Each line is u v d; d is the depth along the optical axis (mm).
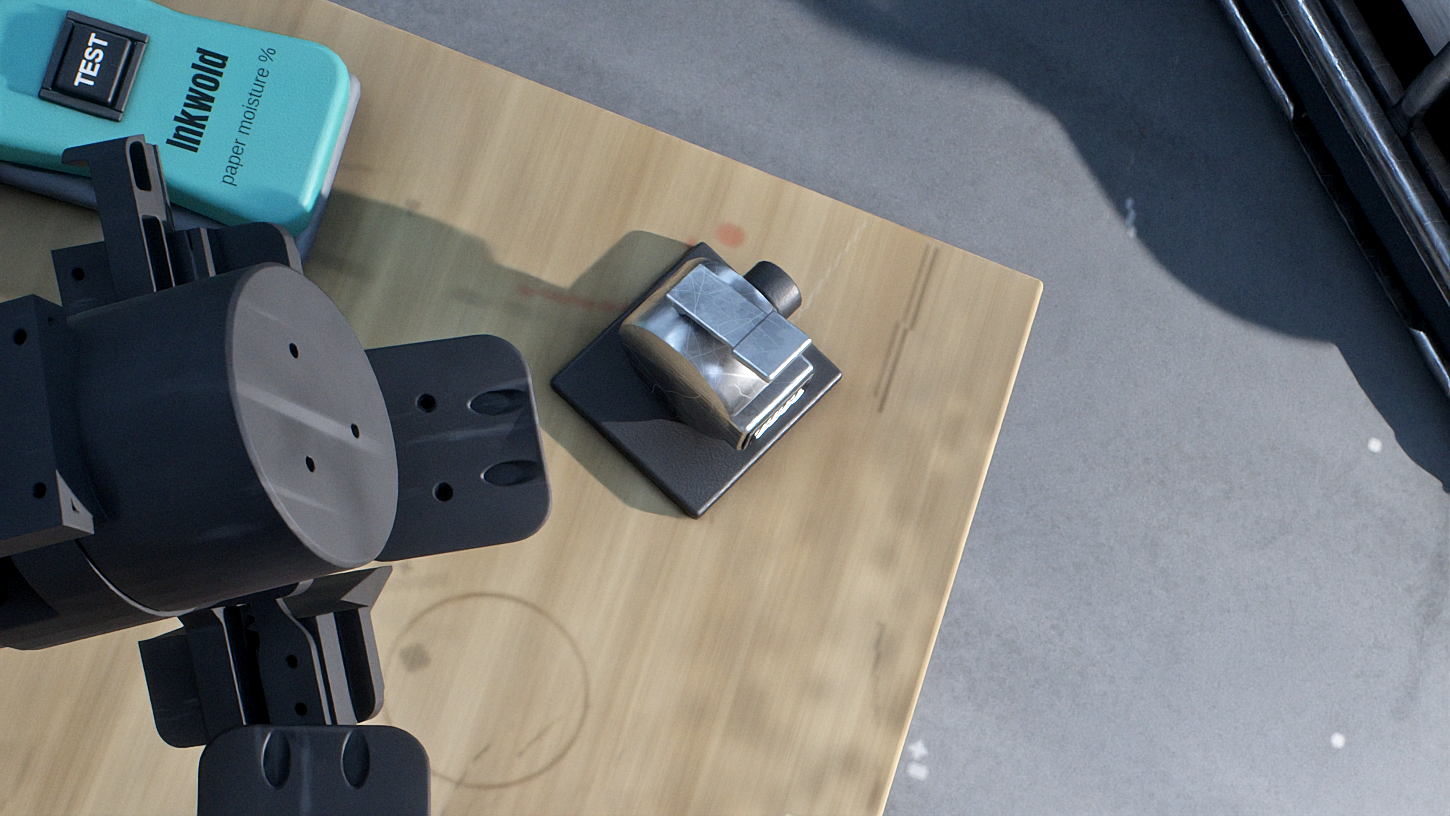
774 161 1697
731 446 737
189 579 455
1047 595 1695
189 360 436
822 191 1704
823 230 786
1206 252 1785
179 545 447
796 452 768
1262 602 1744
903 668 765
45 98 687
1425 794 1753
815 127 1712
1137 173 1781
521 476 528
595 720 732
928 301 792
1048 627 1691
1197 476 1748
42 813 681
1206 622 1727
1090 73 1786
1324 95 1842
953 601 1673
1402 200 1713
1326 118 1839
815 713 753
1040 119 1766
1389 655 1766
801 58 1719
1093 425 1731
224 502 440
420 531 521
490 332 746
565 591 737
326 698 580
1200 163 1799
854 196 1710
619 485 749
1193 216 1788
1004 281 801
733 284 715
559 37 1668
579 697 732
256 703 583
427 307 742
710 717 743
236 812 489
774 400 725
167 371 437
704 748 741
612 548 744
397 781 501
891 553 771
